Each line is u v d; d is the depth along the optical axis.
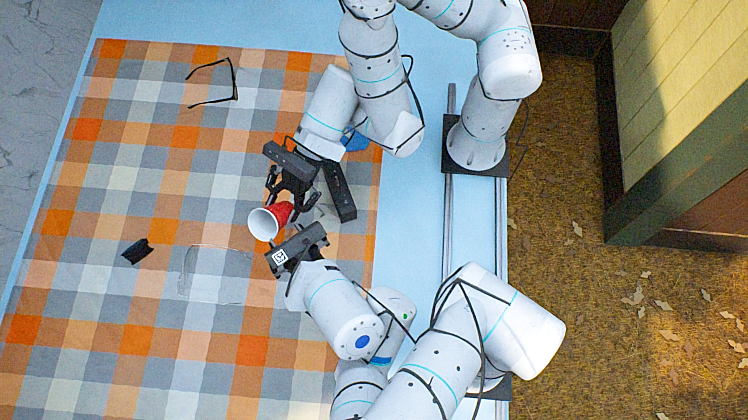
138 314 1.347
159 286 1.372
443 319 0.881
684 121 1.731
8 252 1.373
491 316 0.901
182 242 1.418
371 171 1.498
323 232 1.068
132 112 1.565
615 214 2.150
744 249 2.159
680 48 1.797
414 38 1.670
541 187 2.329
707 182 1.675
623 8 2.285
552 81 2.534
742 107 1.418
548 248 2.227
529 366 0.891
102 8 1.709
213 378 1.291
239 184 1.481
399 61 1.060
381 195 1.473
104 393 1.277
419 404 0.753
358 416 0.864
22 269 1.388
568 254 2.212
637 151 2.045
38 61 1.429
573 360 2.060
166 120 1.556
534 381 2.030
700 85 1.657
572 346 2.079
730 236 2.056
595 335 2.095
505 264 1.402
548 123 2.438
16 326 1.334
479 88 1.201
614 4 2.271
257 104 1.577
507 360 0.909
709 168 1.597
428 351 0.825
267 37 1.669
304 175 1.161
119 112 1.565
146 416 1.258
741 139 1.443
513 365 0.908
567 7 2.313
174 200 1.463
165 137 1.535
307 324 1.341
